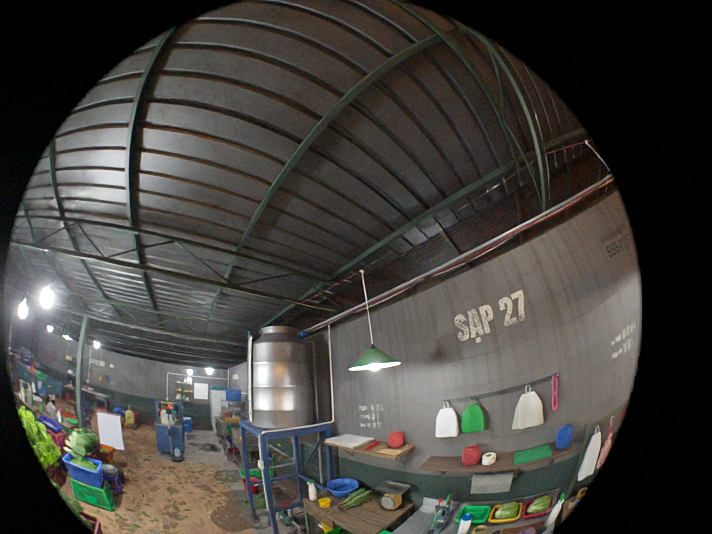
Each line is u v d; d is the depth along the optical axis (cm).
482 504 57.3
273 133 81.0
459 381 111.6
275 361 193.0
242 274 221.2
